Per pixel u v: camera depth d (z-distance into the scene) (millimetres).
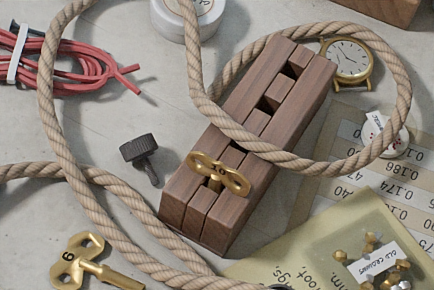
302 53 656
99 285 588
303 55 655
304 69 651
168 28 684
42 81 634
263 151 597
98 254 594
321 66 652
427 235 639
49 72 639
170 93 672
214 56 695
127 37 693
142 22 702
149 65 682
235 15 718
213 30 698
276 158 597
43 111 625
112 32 694
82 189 605
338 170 617
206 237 599
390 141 641
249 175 598
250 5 725
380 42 698
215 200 586
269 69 645
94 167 622
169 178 635
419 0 709
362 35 701
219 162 575
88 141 642
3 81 658
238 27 712
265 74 642
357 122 680
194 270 584
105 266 586
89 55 666
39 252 595
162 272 576
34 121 645
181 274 569
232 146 624
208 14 687
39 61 643
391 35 728
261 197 634
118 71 659
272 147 598
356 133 675
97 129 648
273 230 625
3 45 667
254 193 592
